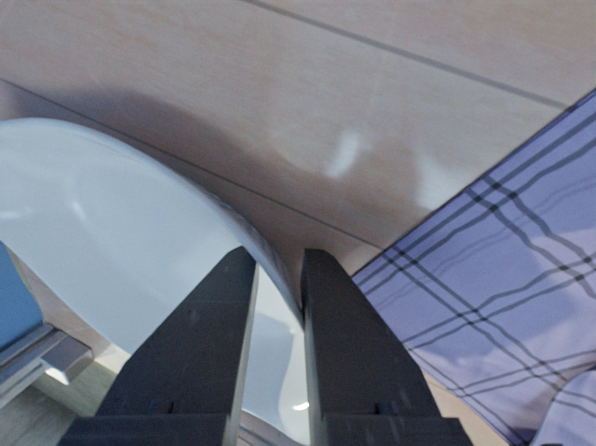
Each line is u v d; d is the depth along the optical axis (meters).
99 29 0.117
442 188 0.101
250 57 0.102
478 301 0.117
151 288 0.194
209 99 0.116
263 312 0.167
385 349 0.078
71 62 0.131
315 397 0.070
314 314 0.087
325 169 0.113
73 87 0.138
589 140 0.079
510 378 0.132
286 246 0.142
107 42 0.119
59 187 0.162
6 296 0.286
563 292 0.103
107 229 0.180
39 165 0.146
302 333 0.105
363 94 0.095
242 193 0.135
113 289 0.187
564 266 0.098
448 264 0.113
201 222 0.146
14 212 0.155
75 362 0.313
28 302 0.308
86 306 0.178
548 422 0.126
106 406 0.060
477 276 0.112
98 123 0.144
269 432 0.249
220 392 0.064
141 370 0.067
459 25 0.078
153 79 0.120
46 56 0.134
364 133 0.101
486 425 0.158
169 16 0.104
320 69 0.095
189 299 0.089
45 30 0.127
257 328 0.177
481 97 0.084
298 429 0.142
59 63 0.133
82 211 0.176
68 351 0.319
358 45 0.088
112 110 0.137
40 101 0.151
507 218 0.097
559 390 0.122
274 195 0.129
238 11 0.095
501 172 0.090
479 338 0.127
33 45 0.133
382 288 0.131
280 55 0.098
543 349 0.118
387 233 0.118
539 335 0.115
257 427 0.249
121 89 0.128
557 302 0.106
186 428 0.052
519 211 0.094
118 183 0.153
